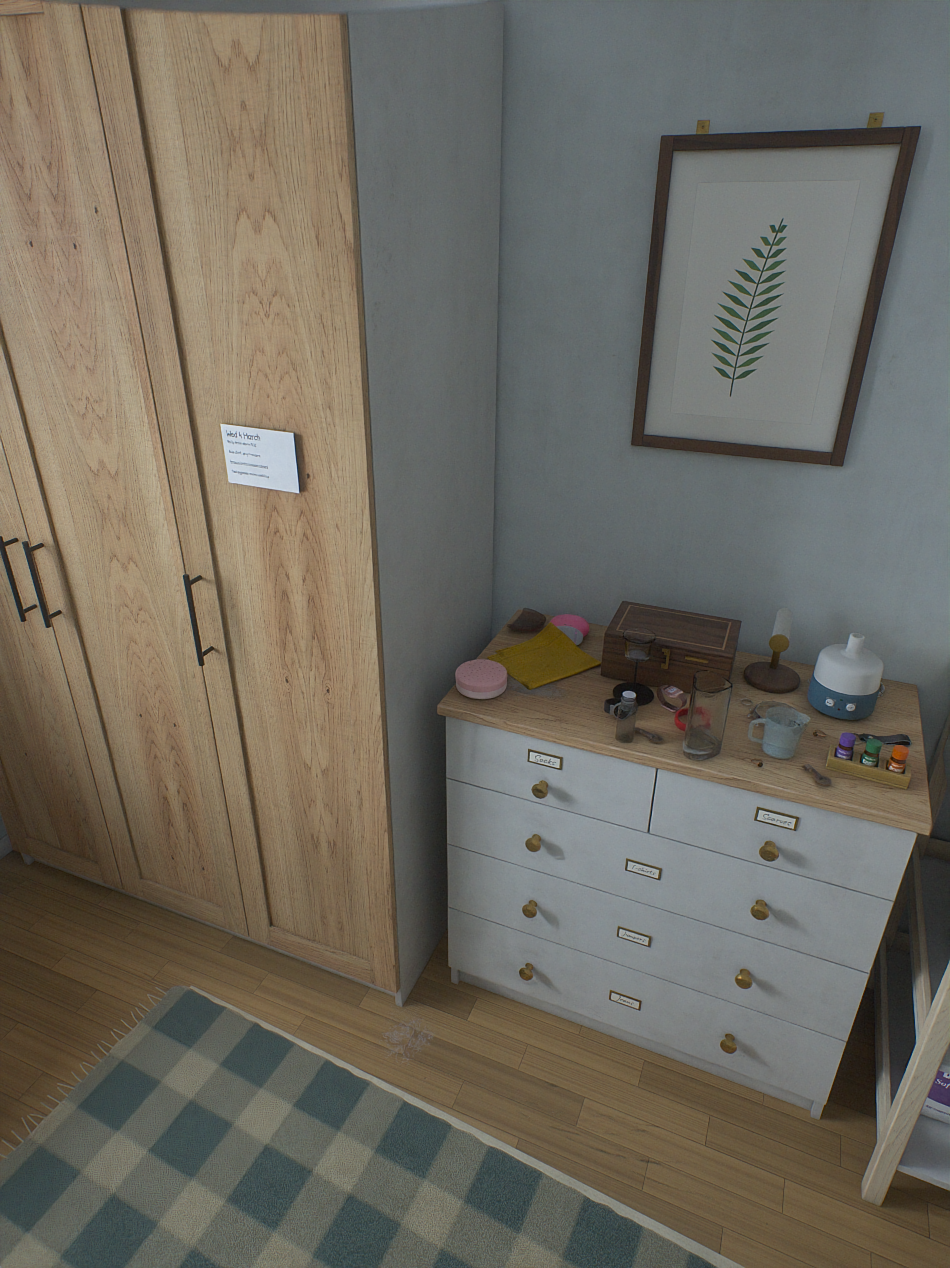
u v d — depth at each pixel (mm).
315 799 1786
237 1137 1742
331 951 2000
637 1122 1780
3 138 1356
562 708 1643
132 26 1190
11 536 1780
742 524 1751
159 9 310
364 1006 2024
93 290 1419
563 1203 1634
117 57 1210
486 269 1640
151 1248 1564
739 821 1507
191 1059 1895
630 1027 1867
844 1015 1610
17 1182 1668
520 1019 1995
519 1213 1617
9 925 2244
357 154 1157
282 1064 1886
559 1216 1615
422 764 1835
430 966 2128
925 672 1739
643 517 1830
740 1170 1697
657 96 1477
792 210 1463
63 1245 1570
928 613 1684
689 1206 1637
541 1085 1850
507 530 1978
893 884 1440
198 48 1166
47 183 1361
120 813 2094
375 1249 1562
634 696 1501
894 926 1974
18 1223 1603
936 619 1683
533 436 1847
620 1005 1848
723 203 1498
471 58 1415
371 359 1296
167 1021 1982
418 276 1386
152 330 1398
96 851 2221
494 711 1632
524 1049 1926
